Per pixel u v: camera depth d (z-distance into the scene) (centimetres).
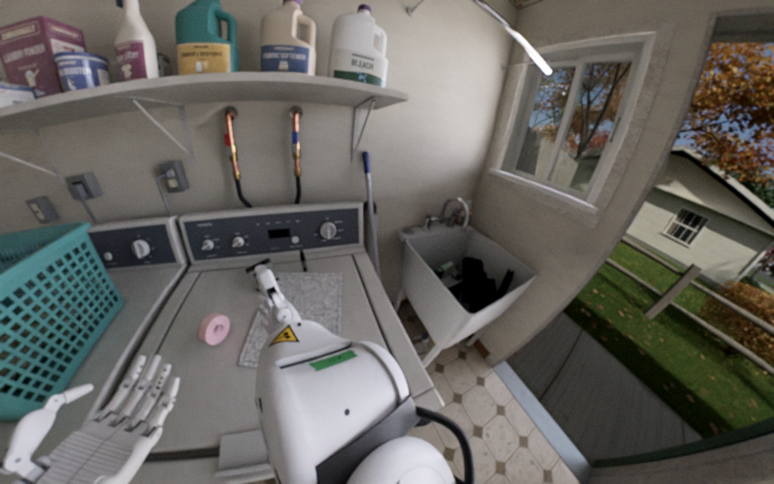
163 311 27.5
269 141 53.7
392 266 115.1
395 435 7.2
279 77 27.9
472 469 5.7
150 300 28.1
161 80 17.2
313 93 40.1
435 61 59.8
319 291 46.3
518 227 85.5
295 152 54.7
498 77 73.5
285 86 32.3
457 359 107.0
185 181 44.5
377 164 75.9
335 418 6.6
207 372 21.5
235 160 48.4
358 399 8.0
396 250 108.8
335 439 5.9
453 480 5.5
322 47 44.2
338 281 50.9
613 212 43.6
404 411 8.5
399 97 40.1
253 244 51.7
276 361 9.2
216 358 24.4
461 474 47.2
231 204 57.7
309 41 31.9
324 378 8.4
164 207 44.6
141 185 37.0
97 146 23.3
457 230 106.1
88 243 16.0
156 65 18.0
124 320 20.9
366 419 7.4
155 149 35.4
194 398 16.9
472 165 98.6
